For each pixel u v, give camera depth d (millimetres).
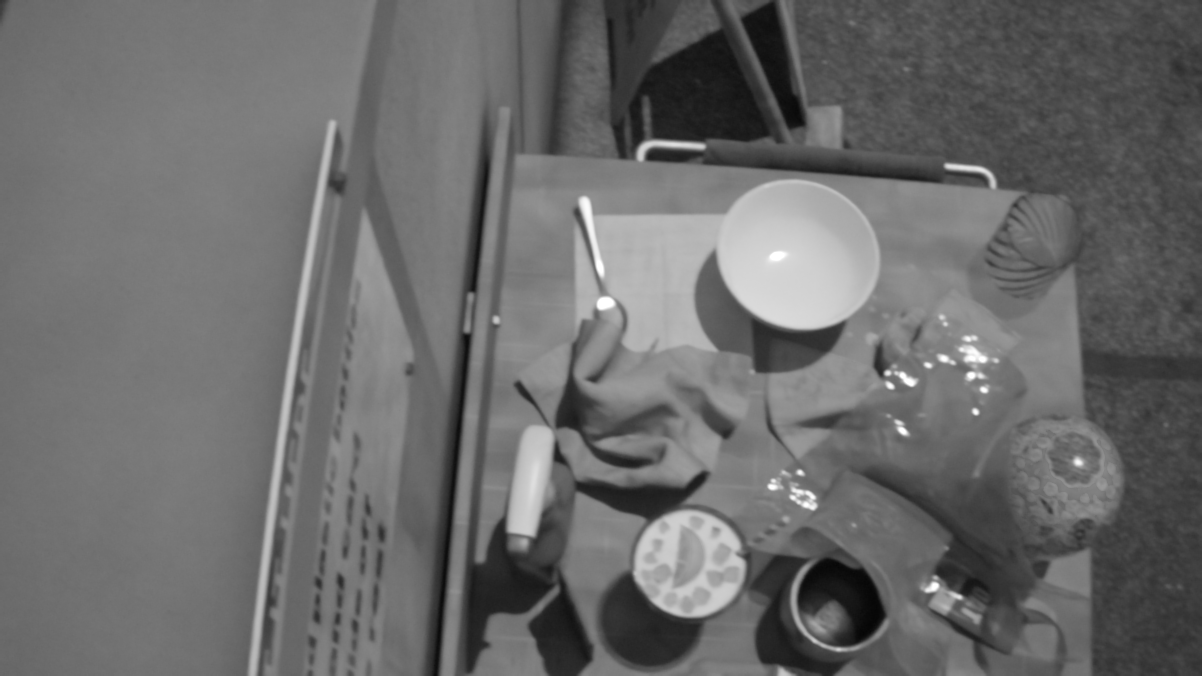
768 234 1240
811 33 2388
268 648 502
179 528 524
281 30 614
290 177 584
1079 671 1106
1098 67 2379
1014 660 1111
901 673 1107
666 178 1282
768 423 1191
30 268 567
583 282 1238
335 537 628
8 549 518
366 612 723
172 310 560
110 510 526
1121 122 2334
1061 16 2421
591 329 1152
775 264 1238
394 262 780
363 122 621
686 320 1225
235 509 528
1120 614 1993
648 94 2333
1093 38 2404
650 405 1131
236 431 540
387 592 821
